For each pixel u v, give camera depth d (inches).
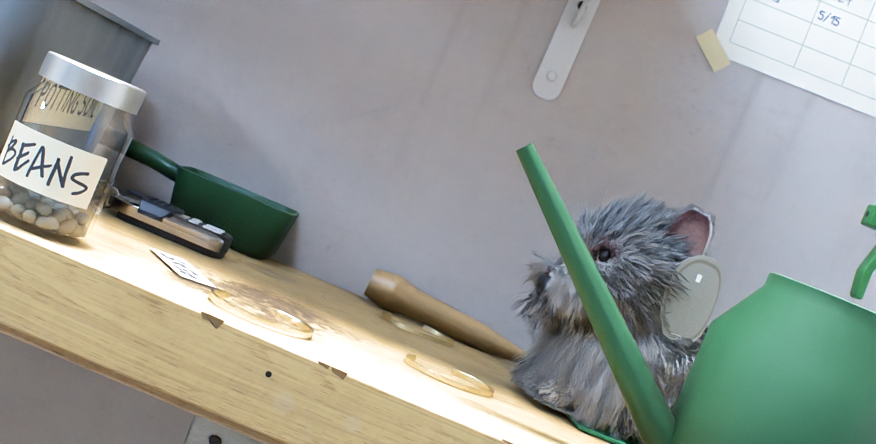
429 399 26.58
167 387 25.50
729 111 41.04
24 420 41.35
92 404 41.34
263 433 25.58
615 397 32.09
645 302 32.03
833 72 40.98
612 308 27.88
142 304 25.41
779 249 41.28
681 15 40.86
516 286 41.27
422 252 41.18
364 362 27.78
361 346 29.99
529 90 40.94
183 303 25.47
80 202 26.17
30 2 27.16
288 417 25.55
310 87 40.87
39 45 28.29
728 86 41.00
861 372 26.03
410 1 40.76
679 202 41.18
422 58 40.86
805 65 40.96
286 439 25.58
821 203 41.22
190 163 40.96
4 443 41.38
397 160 41.02
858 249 41.31
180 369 25.48
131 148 39.15
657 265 32.07
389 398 25.55
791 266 41.32
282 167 41.00
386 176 41.04
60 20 28.80
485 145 41.02
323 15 40.76
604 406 31.75
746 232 41.25
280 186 41.03
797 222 41.24
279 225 38.34
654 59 40.93
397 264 41.20
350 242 41.14
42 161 25.68
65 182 25.84
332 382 25.53
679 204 41.18
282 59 40.82
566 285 31.98
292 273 39.12
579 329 32.82
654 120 41.03
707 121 41.05
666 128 41.05
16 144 25.91
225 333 25.45
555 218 27.81
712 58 40.90
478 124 40.98
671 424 27.97
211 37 40.76
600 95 40.97
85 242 27.79
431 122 40.97
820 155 41.14
